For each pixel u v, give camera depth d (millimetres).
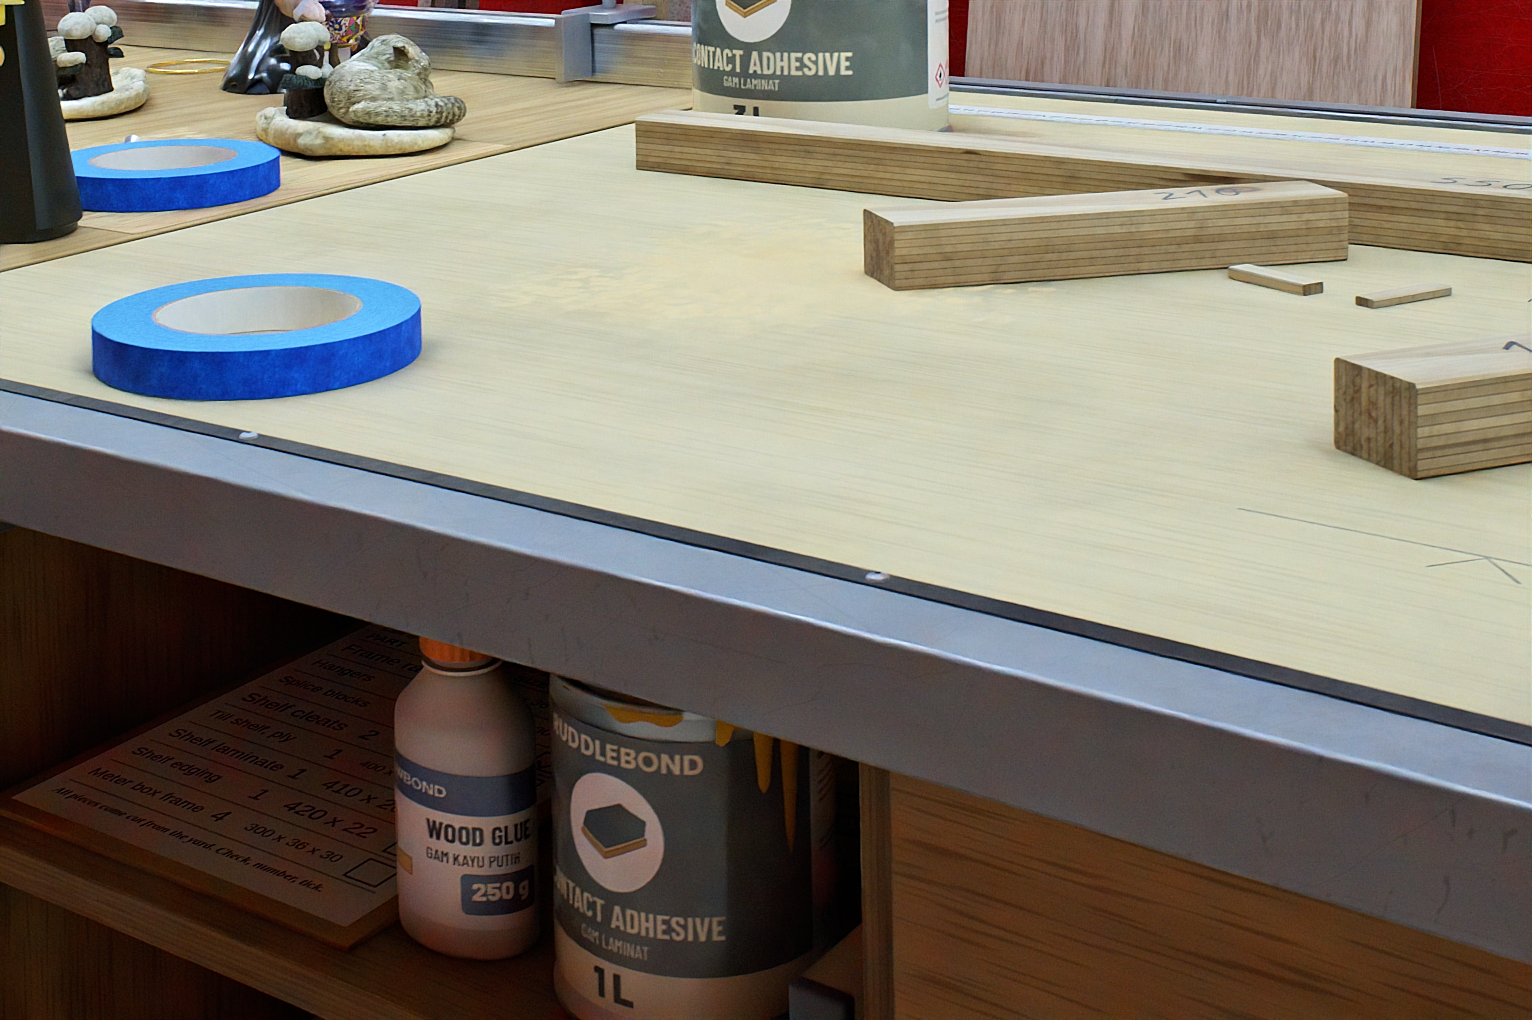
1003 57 3023
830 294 934
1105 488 679
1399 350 720
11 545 1058
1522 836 467
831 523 651
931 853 697
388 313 843
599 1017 844
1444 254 995
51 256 1051
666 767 819
